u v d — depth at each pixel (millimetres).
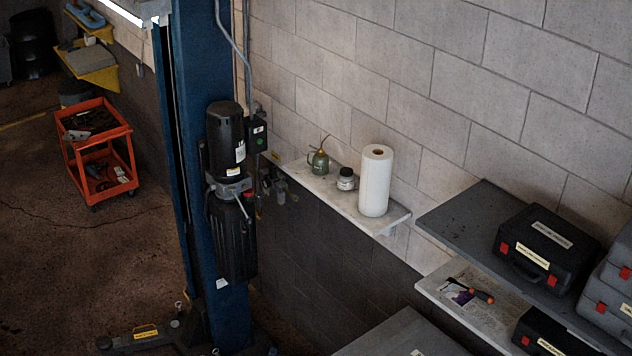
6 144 5467
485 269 1498
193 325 3178
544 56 1523
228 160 2378
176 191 2841
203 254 2804
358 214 2228
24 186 4813
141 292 3776
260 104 2946
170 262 4068
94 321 3493
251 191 2544
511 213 1703
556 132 1572
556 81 1517
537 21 1502
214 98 2437
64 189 4806
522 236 1452
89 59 4776
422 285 1871
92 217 4480
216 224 2583
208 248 2805
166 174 4597
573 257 1367
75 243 4179
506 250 1481
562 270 1334
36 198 4663
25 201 4613
